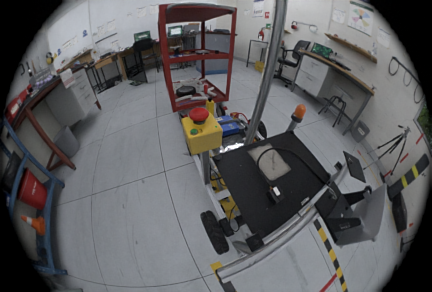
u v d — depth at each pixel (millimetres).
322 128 1045
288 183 259
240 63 2731
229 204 407
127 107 1152
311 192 240
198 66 1871
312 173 275
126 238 407
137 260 347
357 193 120
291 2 737
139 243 407
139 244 404
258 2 1268
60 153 425
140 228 457
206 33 1205
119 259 322
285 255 390
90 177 583
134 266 322
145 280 286
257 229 197
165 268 350
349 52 599
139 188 591
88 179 570
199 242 450
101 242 347
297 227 140
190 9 316
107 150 746
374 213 56
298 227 140
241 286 309
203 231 484
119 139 823
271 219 208
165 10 271
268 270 352
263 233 184
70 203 415
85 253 255
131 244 394
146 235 440
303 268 320
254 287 299
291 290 249
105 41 1237
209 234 298
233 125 545
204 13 406
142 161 705
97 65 1327
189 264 379
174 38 1765
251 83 1627
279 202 230
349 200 138
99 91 1847
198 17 498
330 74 957
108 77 2014
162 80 1679
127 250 368
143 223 476
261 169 283
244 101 1215
